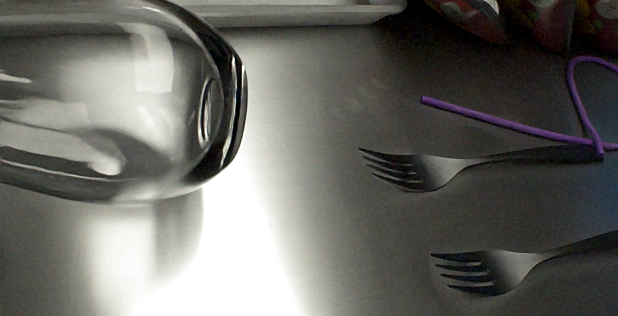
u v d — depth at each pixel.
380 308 0.304
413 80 0.437
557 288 0.350
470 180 0.387
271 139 0.356
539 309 0.336
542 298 0.342
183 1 0.408
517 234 0.369
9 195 0.280
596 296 0.356
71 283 0.262
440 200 0.367
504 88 0.469
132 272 0.275
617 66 0.555
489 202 0.380
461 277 0.321
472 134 0.419
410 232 0.343
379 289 0.311
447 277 0.312
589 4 0.486
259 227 0.313
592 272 0.368
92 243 0.278
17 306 0.248
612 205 0.417
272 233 0.313
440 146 0.400
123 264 0.276
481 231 0.361
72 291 0.260
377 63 0.437
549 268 0.359
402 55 0.453
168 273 0.280
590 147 0.448
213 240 0.300
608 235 0.380
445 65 0.463
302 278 0.301
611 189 0.429
